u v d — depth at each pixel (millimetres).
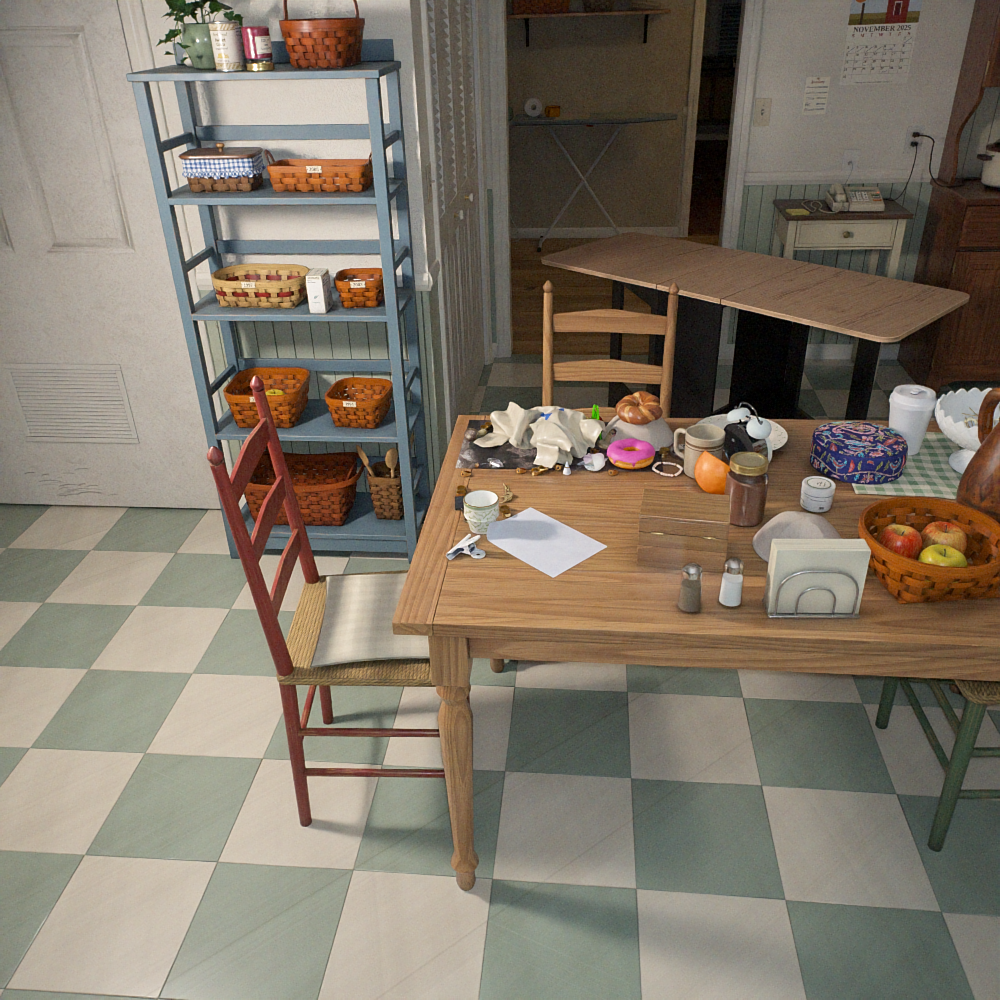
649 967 1775
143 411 3206
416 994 1741
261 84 2639
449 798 1803
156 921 1896
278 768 2254
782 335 3523
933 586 1503
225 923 1886
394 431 2848
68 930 1887
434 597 1584
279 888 1954
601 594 1578
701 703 2412
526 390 4317
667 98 6369
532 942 1827
